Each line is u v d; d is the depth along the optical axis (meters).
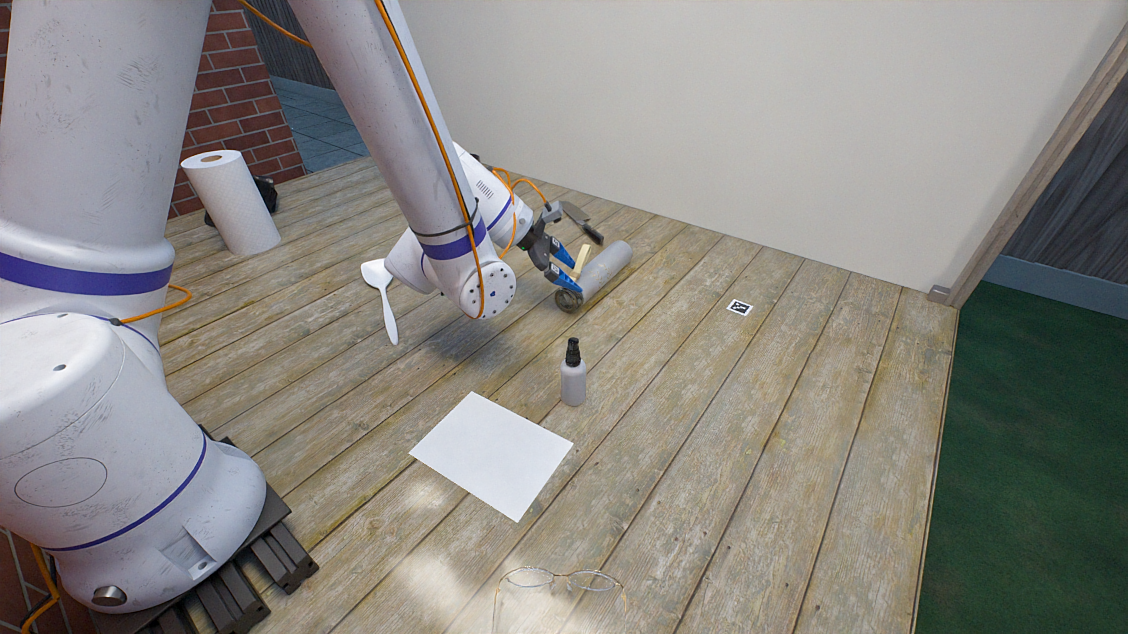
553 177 1.472
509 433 0.711
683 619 0.509
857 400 0.751
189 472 0.483
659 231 1.221
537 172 1.505
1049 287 2.095
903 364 0.814
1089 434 1.528
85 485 0.399
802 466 0.657
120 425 0.410
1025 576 1.187
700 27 0.984
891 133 0.875
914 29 0.782
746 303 0.964
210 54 2.133
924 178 0.880
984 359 1.814
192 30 0.452
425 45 1.519
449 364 0.835
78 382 0.376
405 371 0.823
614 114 1.219
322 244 1.198
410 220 0.588
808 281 1.024
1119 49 0.644
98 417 0.393
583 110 1.272
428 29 1.473
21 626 0.476
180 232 1.266
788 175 1.029
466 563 0.560
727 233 1.196
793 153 1.000
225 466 0.542
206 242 1.218
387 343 0.884
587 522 0.598
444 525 0.598
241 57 2.228
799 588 0.531
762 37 0.924
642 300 0.979
